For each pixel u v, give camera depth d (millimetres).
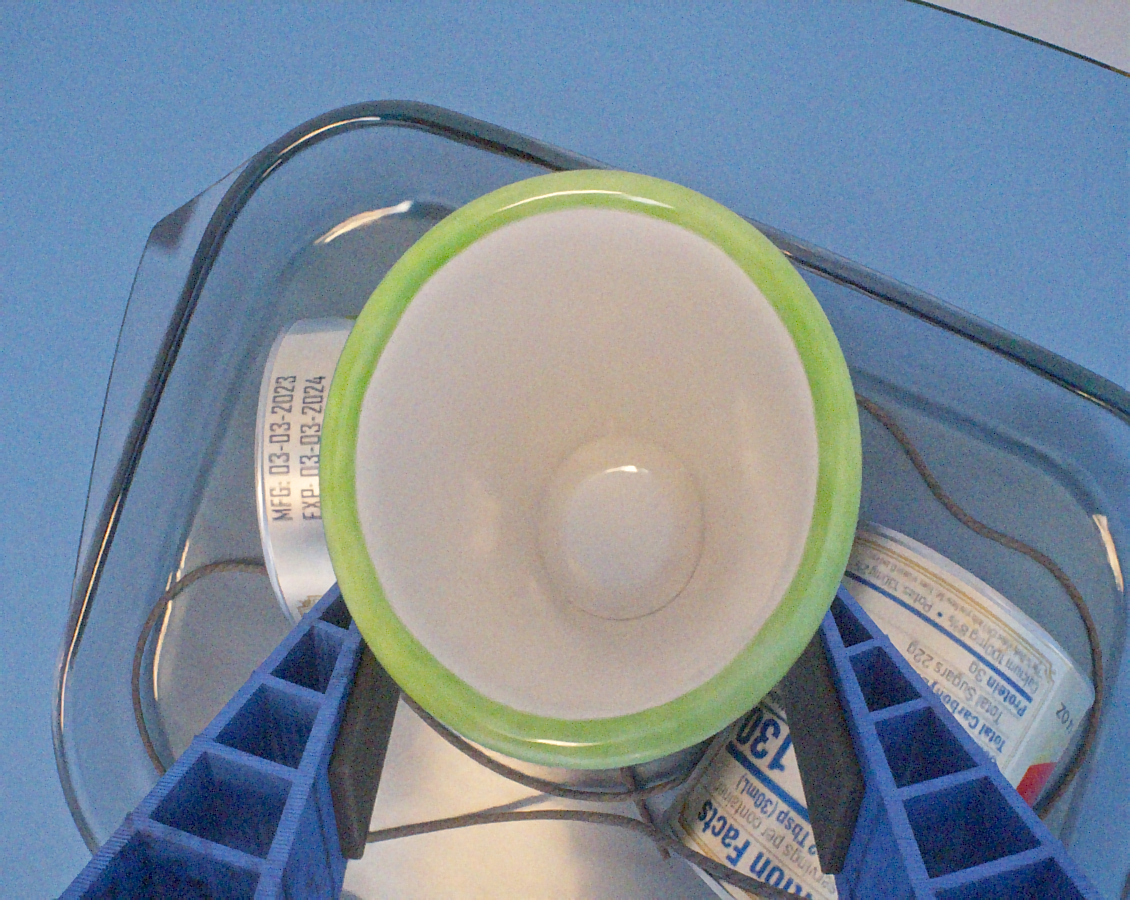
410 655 77
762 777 206
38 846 282
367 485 83
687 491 134
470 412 102
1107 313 285
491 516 113
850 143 297
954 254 290
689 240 82
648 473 137
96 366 302
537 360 106
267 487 206
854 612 94
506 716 75
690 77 303
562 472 136
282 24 314
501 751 76
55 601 292
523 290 93
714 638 84
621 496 137
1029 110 295
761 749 210
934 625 198
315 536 208
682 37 305
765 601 78
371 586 79
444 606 88
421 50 309
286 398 210
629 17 307
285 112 309
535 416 117
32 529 296
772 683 74
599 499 137
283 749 84
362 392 82
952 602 198
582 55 306
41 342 304
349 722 79
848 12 303
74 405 300
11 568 294
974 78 298
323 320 233
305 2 315
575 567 136
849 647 89
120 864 62
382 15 312
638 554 135
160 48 316
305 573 212
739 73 302
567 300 97
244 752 72
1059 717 196
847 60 301
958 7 298
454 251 83
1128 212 289
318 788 72
